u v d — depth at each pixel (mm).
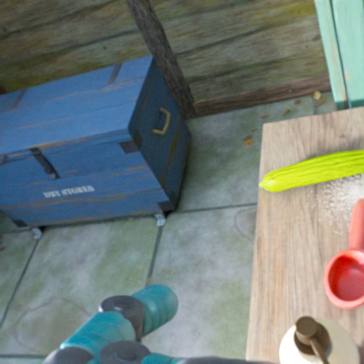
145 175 1802
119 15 2084
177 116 2099
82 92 1940
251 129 2181
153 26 2069
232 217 1857
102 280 1891
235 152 2114
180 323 1619
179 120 2118
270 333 564
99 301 1823
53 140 1761
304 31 1994
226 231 1820
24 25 2203
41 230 2236
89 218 2090
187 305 1657
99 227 2117
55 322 1835
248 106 2316
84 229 2147
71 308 1853
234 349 1480
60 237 2173
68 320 1817
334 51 763
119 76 1912
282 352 417
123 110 1716
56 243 2155
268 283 611
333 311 553
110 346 144
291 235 648
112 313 161
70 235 2156
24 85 2490
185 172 2151
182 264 1791
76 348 140
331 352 386
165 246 1887
